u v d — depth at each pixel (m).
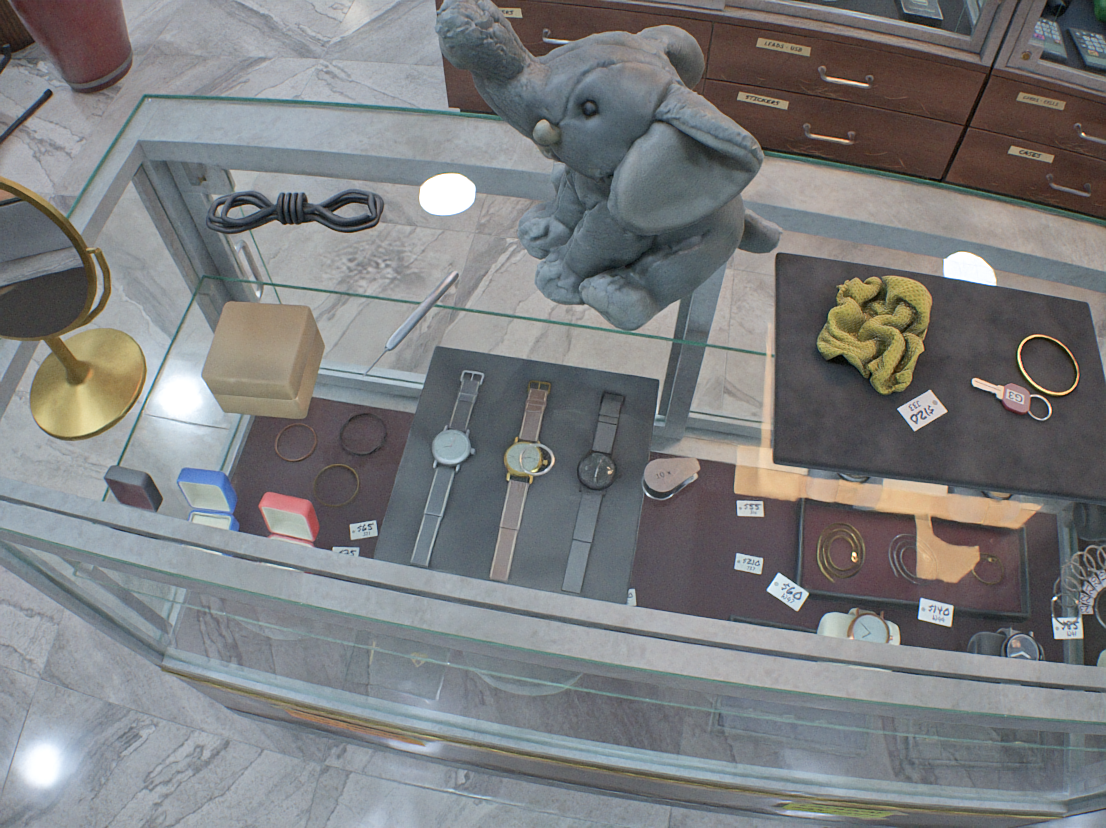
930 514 1.114
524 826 1.359
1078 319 0.668
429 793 1.390
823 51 1.730
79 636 1.533
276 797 1.388
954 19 1.717
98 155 2.197
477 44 0.494
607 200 0.609
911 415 0.626
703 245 0.638
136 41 2.462
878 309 0.657
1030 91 1.660
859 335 0.648
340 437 1.220
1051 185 1.828
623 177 0.555
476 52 0.498
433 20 2.417
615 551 0.830
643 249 0.635
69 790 1.385
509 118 0.559
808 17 1.690
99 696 1.475
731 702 1.006
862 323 0.656
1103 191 1.828
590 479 0.859
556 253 0.691
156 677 1.494
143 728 1.446
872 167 2.037
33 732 1.437
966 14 1.730
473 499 0.861
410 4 2.466
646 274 0.648
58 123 2.284
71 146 2.226
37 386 0.670
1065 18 1.744
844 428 0.623
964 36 1.632
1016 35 1.552
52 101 2.341
